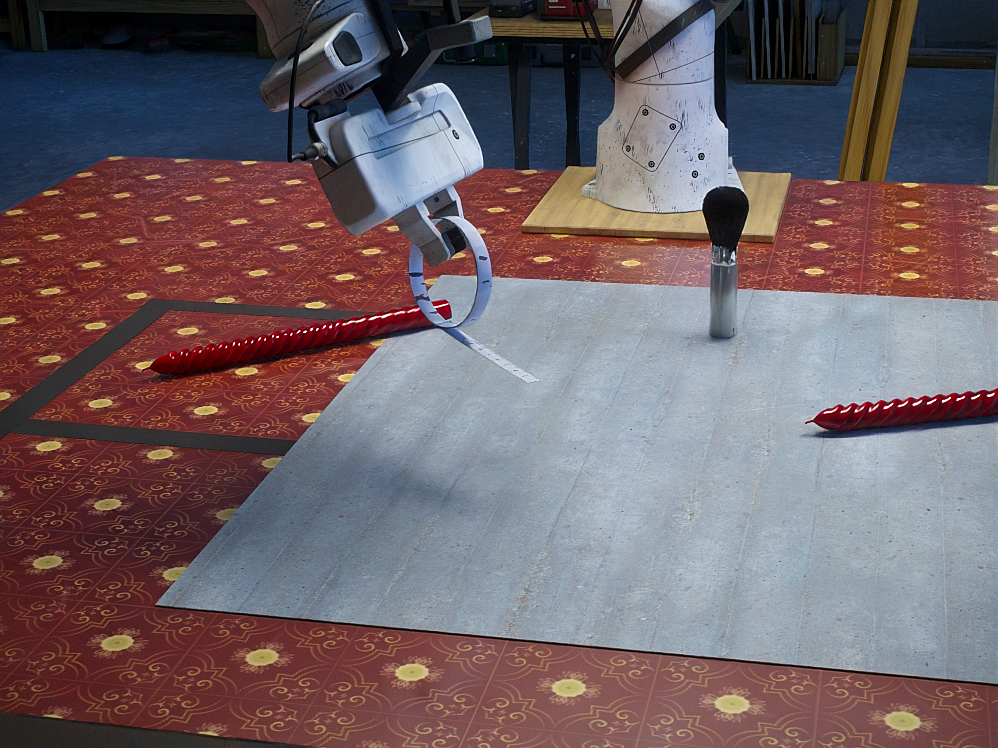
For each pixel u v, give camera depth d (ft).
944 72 23.218
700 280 5.582
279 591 3.591
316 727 3.101
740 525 3.843
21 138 20.530
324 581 3.630
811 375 4.727
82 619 3.503
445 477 4.127
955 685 3.190
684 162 6.223
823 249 5.885
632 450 4.259
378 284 5.615
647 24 6.076
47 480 4.171
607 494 4.015
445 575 3.644
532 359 4.896
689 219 6.160
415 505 3.980
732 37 24.794
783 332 5.070
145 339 5.145
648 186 6.242
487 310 5.323
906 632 3.373
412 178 4.006
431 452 4.274
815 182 6.759
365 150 3.867
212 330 5.211
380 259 5.885
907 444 4.257
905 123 20.275
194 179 7.023
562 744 3.032
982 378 4.677
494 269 5.746
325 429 4.431
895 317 5.177
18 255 6.026
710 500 3.972
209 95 22.792
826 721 3.084
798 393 4.601
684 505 3.949
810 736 3.039
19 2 26.481
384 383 4.739
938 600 3.493
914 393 4.583
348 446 4.321
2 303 5.509
